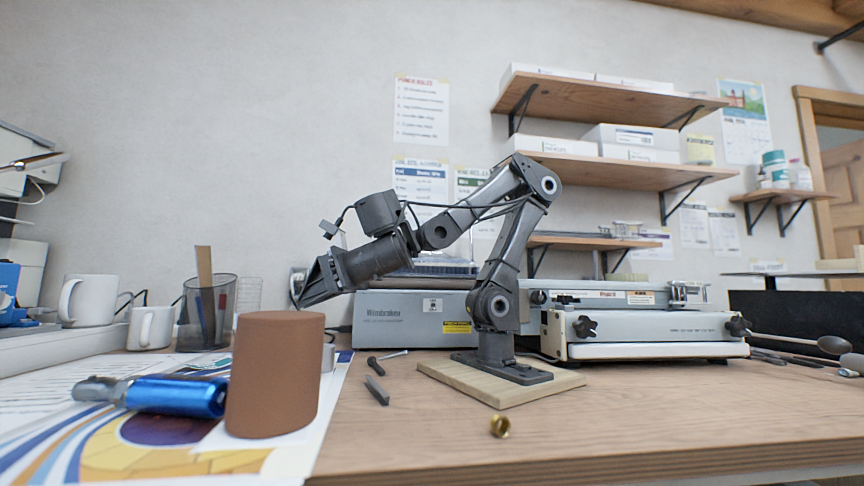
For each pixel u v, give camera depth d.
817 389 0.498
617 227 1.095
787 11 1.424
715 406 0.416
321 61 1.096
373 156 1.078
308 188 1.028
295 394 0.317
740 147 1.343
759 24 1.466
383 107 1.109
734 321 0.631
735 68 1.403
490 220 1.113
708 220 1.265
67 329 0.607
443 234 0.513
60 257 0.890
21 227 0.885
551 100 1.085
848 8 1.444
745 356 0.647
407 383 0.487
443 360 0.577
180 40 1.028
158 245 0.934
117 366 0.543
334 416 0.360
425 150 1.112
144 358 0.607
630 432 0.335
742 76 1.403
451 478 0.267
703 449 0.308
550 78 0.976
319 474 0.252
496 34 1.226
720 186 1.299
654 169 1.014
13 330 0.519
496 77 1.200
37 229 0.890
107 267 0.905
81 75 0.965
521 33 1.246
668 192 1.249
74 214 0.910
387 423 0.345
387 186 1.071
